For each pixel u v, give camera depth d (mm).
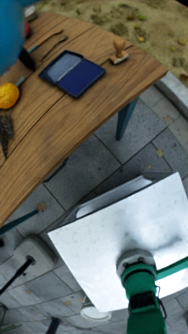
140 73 205
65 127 275
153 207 434
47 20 210
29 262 1130
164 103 756
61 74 242
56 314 1473
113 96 235
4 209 361
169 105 748
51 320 1520
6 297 1723
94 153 985
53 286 1349
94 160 994
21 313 1733
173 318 1030
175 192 402
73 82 238
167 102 747
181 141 781
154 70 193
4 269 1535
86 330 1416
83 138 275
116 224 481
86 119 261
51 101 271
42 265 1160
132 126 870
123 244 486
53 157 295
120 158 941
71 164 1046
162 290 472
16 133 309
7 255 1448
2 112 310
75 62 227
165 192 413
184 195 393
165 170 863
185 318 920
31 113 289
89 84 232
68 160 1047
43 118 284
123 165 945
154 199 428
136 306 267
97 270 537
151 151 868
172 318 1034
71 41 220
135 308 263
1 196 356
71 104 262
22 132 304
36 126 292
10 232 1352
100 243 510
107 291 546
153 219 440
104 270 528
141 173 850
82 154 1010
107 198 871
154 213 436
